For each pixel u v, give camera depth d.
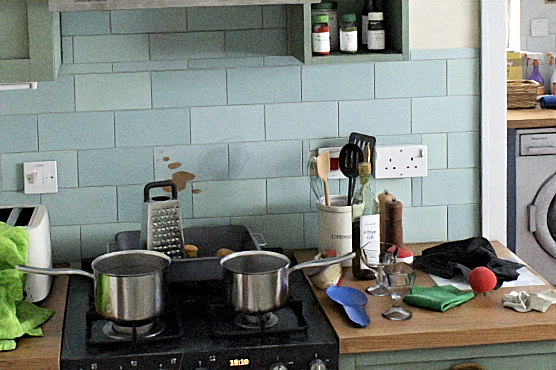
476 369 2.345
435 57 2.894
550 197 4.767
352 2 2.853
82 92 2.806
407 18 2.675
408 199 2.926
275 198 2.887
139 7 2.324
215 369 2.278
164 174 2.850
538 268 4.844
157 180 2.849
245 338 2.329
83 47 2.795
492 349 2.357
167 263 2.422
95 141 2.822
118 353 2.266
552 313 2.402
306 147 2.882
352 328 2.344
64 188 2.827
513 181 4.781
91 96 2.809
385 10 2.837
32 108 2.797
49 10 2.306
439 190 2.932
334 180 2.899
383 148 2.871
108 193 2.839
